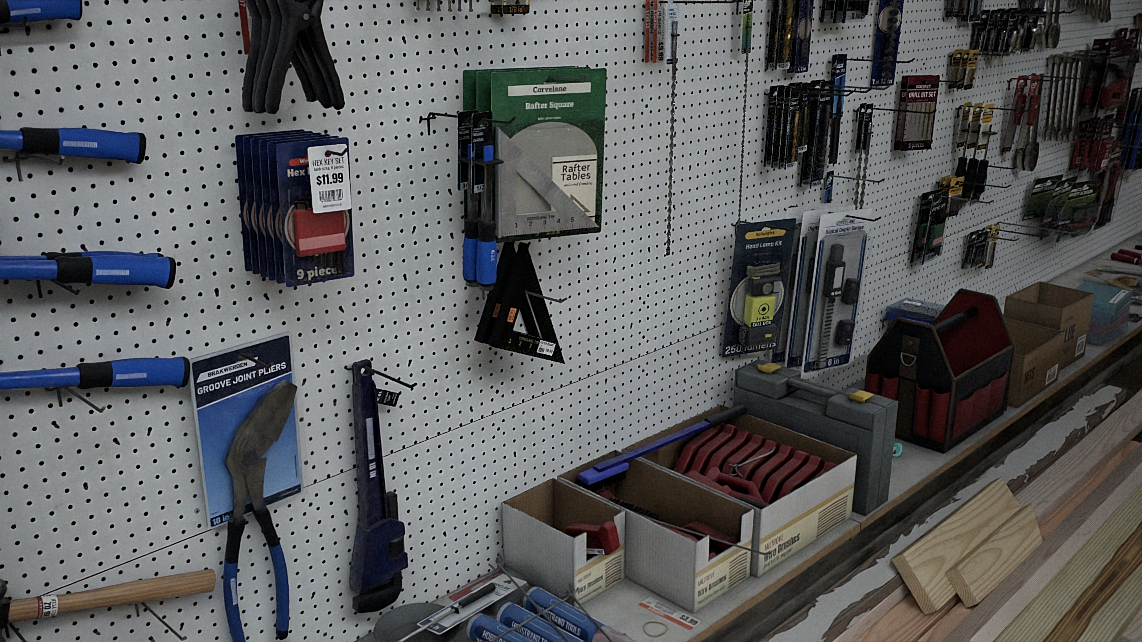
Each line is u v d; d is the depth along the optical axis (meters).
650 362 2.280
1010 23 2.885
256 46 1.394
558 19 1.866
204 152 1.462
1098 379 3.570
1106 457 2.953
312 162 1.381
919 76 2.715
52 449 1.405
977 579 2.339
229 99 1.470
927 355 2.487
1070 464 2.890
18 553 1.403
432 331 1.830
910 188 2.925
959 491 2.683
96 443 1.448
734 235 2.389
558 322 2.048
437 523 1.944
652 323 2.253
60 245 1.352
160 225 1.441
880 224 2.851
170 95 1.409
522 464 2.069
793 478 2.193
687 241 2.273
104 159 1.366
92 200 1.368
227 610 1.637
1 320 1.320
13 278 1.253
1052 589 2.325
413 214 1.749
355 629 1.863
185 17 1.403
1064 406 3.377
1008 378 2.704
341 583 1.816
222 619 1.660
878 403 2.231
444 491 1.938
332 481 1.752
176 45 1.398
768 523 2.021
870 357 2.615
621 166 2.071
